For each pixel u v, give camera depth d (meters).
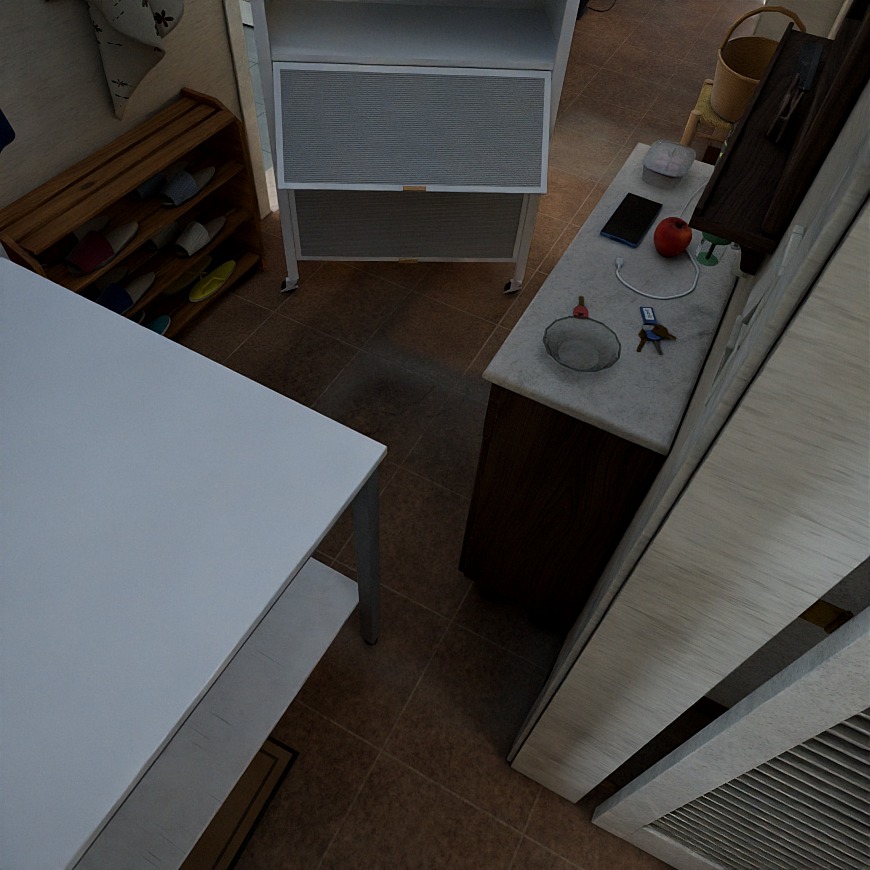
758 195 0.842
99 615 0.856
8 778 0.742
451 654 1.617
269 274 2.393
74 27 1.624
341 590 1.454
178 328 2.112
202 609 0.869
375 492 1.118
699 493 0.608
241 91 2.197
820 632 1.173
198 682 0.814
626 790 1.226
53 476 0.974
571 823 1.418
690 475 0.610
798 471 0.538
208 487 0.978
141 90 1.867
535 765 1.384
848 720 0.729
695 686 0.852
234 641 0.846
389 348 2.211
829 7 2.437
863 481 0.515
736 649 0.752
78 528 0.927
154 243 2.065
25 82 1.573
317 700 1.536
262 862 1.345
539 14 1.979
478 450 1.984
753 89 2.371
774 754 0.840
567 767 1.299
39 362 1.101
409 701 1.547
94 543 0.915
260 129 2.958
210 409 1.063
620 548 1.117
